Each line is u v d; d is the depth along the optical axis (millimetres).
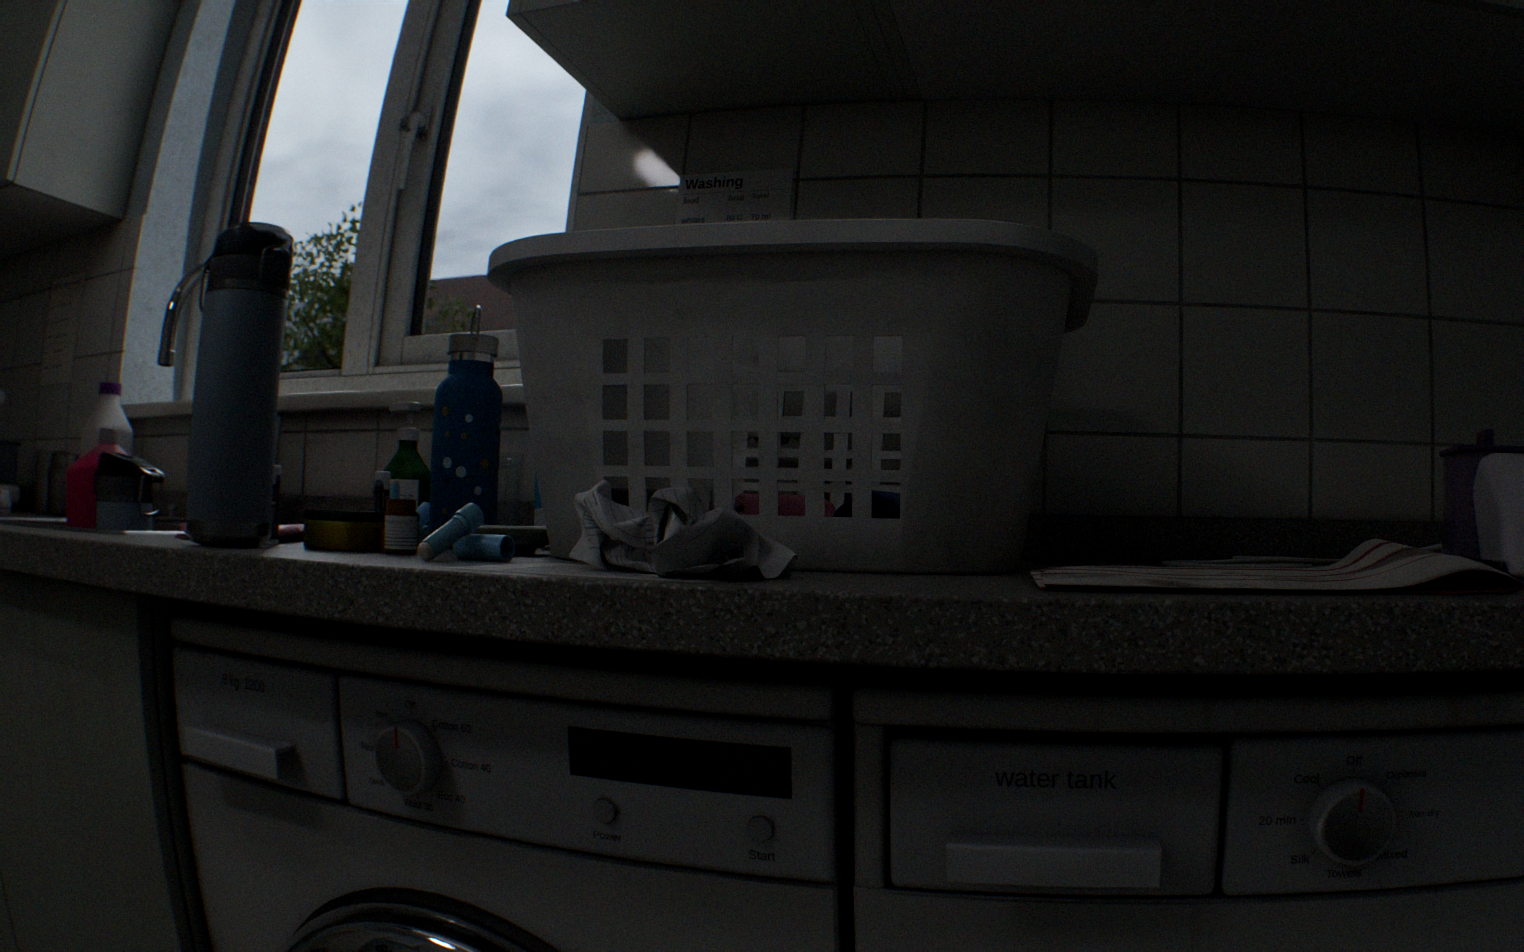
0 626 578
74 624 572
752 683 581
